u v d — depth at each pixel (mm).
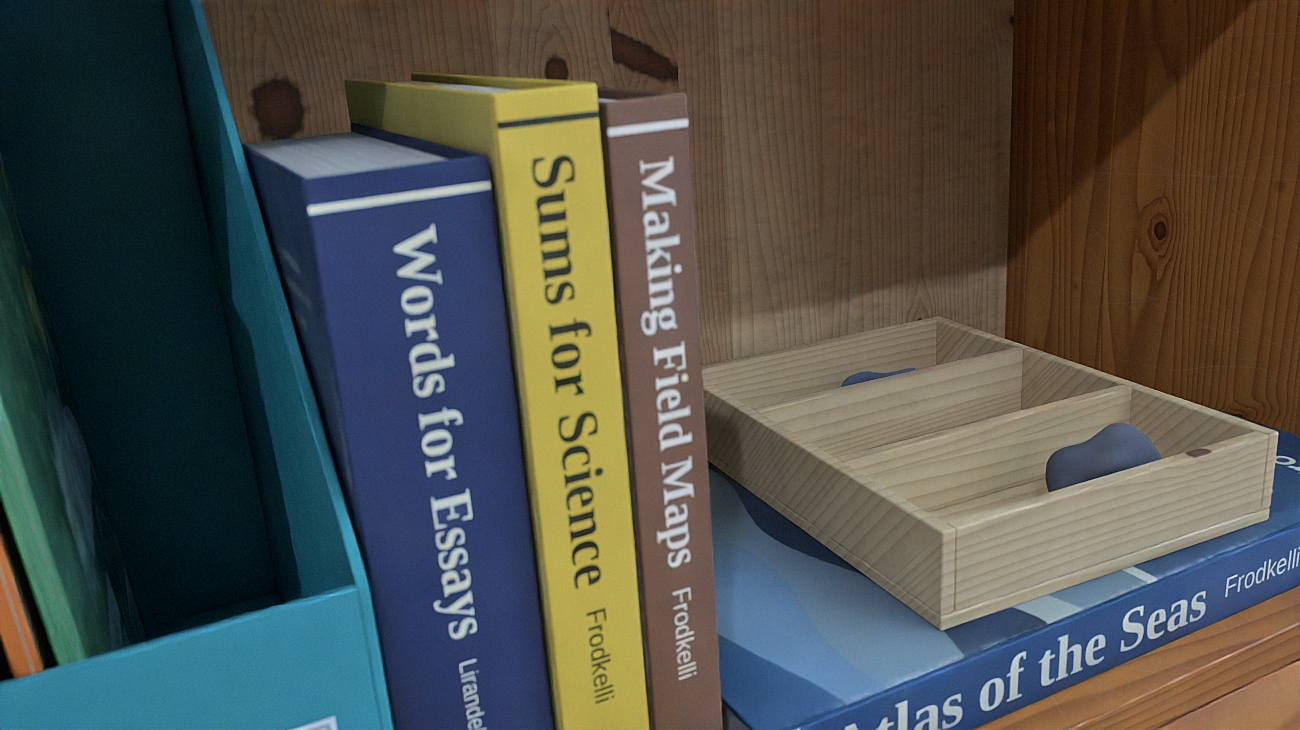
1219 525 448
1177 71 572
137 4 432
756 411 514
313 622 271
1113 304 641
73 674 248
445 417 286
